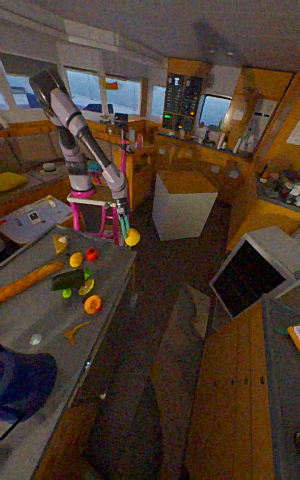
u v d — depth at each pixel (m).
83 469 0.788
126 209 0.705
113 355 0.974
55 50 2.336
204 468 0.736
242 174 2.920
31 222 1.683
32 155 2.364
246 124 2.702
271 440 0.475
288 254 1.143
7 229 1.569
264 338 0.661
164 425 1.045
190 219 2.143
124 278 0.741
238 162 2.840
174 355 1.328
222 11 1.138
